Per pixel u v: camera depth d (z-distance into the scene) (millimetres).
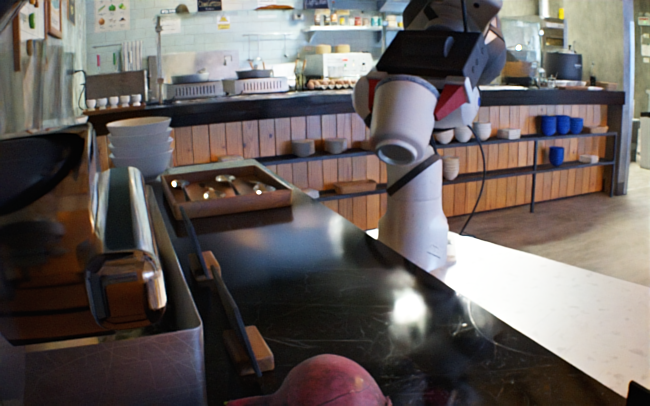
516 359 449
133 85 2931
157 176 1172
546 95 3591
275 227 834
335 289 610
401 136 577
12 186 77
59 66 2341
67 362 289
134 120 1209
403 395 409
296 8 5455
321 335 508
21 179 78
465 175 3627
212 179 1123
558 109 3919
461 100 618
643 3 7964
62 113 2410
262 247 748
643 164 5290
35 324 81
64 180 80
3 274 75
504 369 435
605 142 4255
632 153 5684
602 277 994
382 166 3426
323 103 2968
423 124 589
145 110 2599
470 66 626
